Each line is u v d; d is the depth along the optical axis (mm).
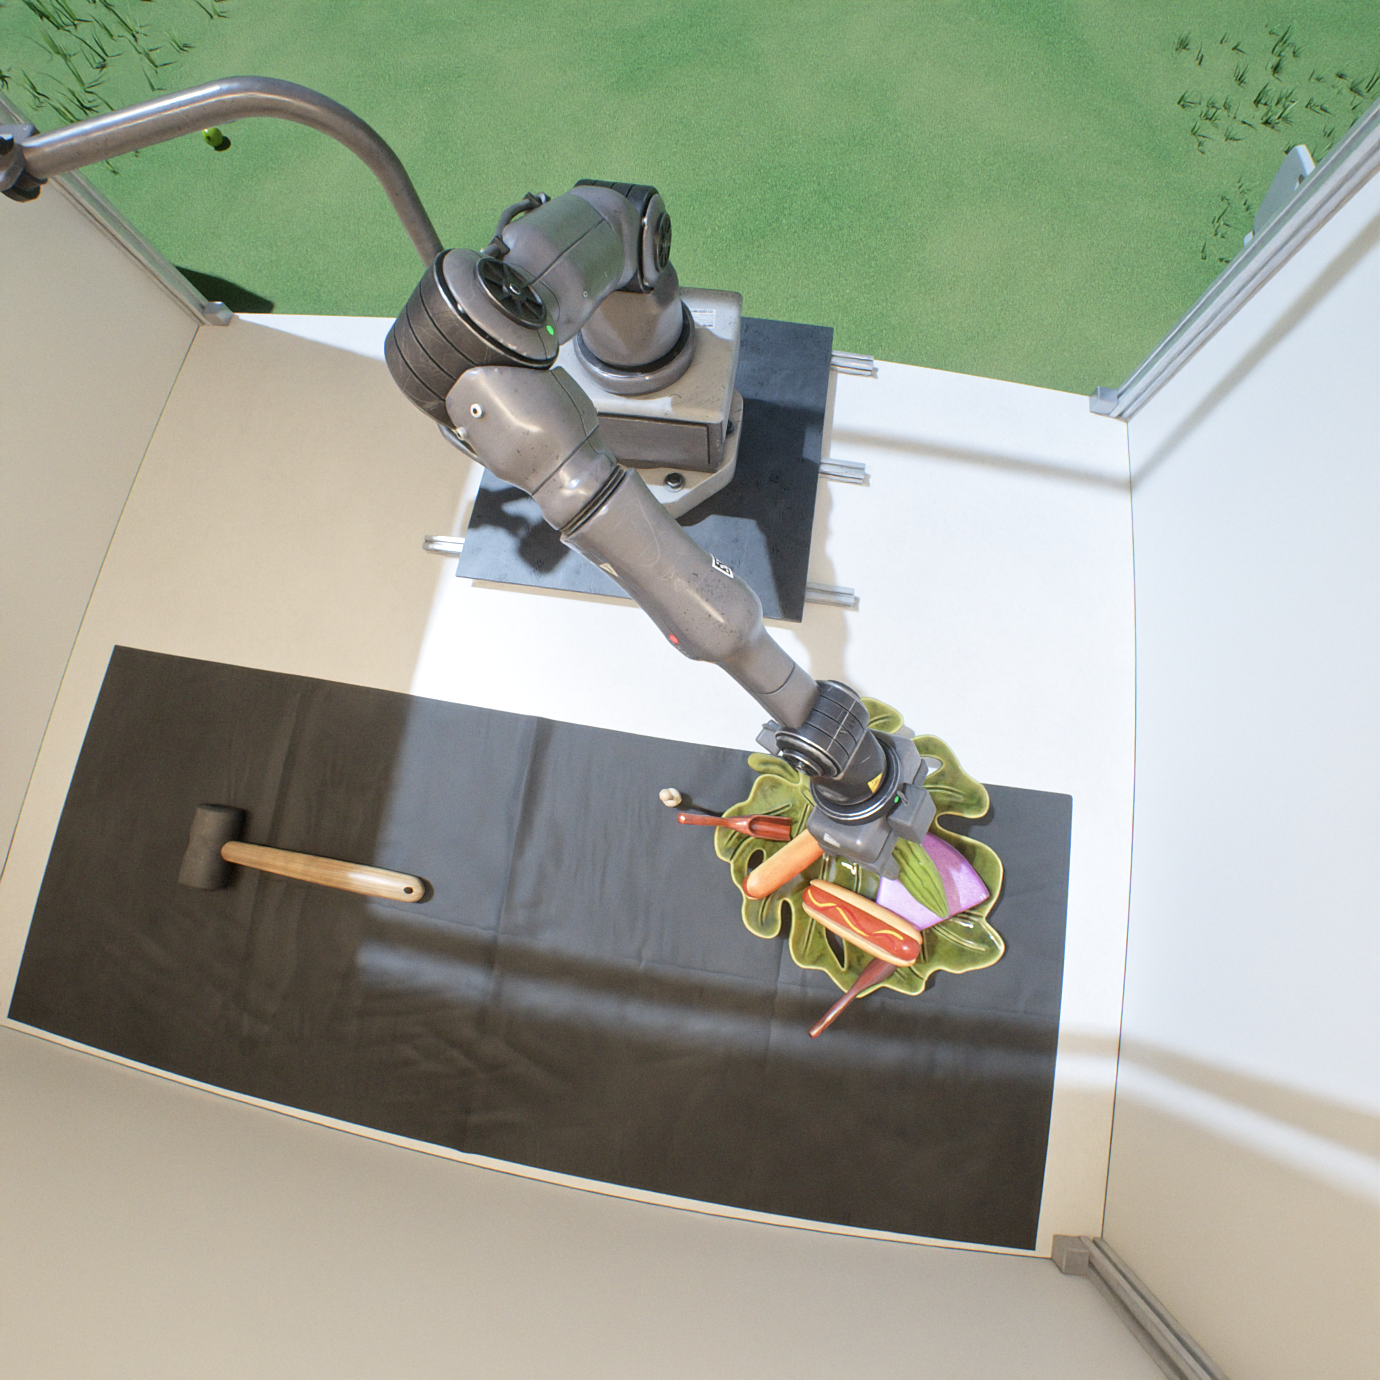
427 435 854
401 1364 395
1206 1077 530
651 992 693
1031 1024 671
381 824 738
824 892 663
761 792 698
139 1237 448
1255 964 502
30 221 656
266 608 806
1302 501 518
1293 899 475
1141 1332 502
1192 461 681
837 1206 637
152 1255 435
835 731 384
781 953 698
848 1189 640
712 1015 686
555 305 342
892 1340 486
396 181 487
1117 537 794
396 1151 650
